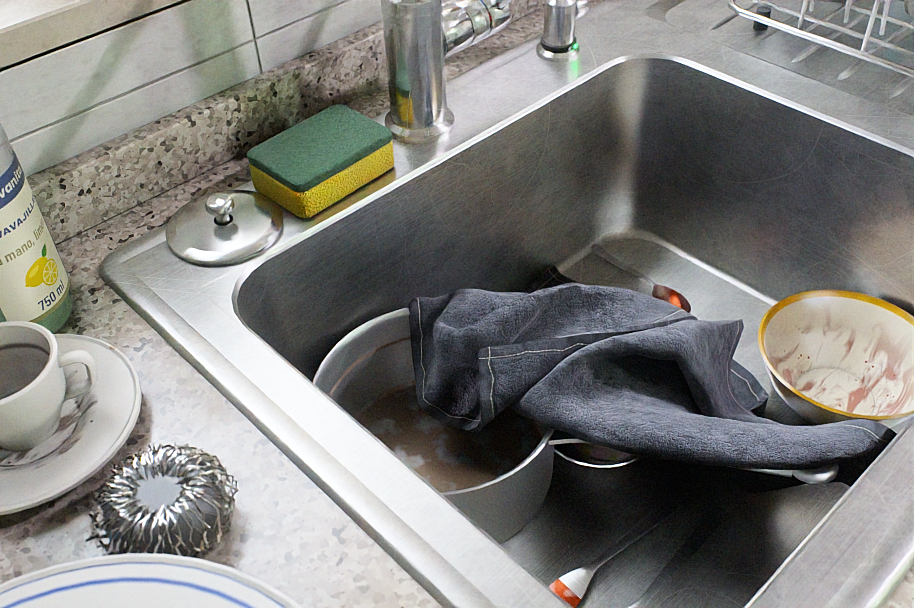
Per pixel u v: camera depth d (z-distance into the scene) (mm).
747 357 820
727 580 662
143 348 584
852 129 739
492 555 465
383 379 784
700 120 841
